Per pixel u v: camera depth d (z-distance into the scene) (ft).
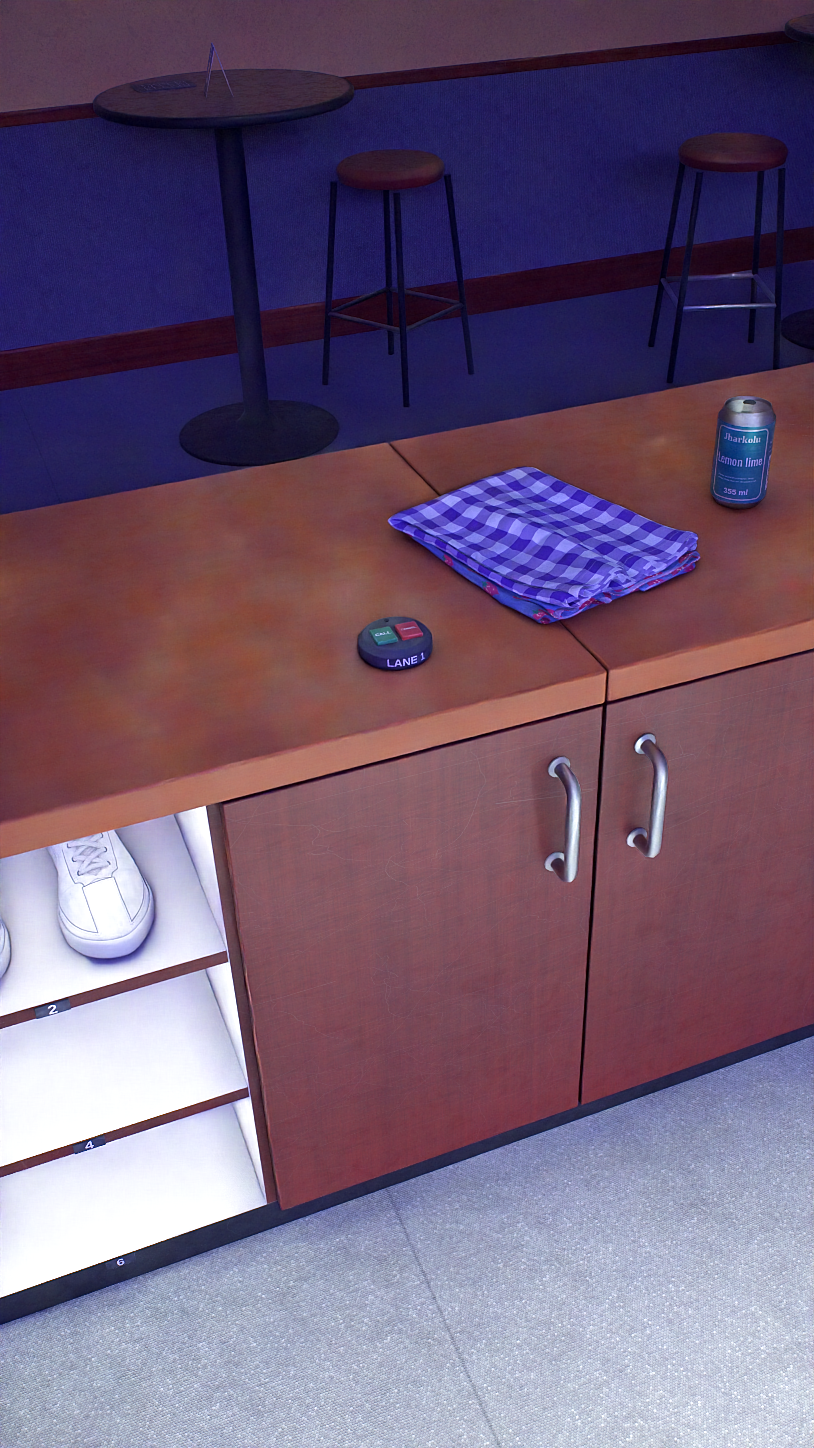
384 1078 5.000
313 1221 5.361
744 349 16.359
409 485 5.490
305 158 15.908
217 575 4.912
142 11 14.450
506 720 4.256
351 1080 4.936
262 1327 4.998
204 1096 4.822
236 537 5.158
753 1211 5.333
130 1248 5.104
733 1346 4.878
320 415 14.918
